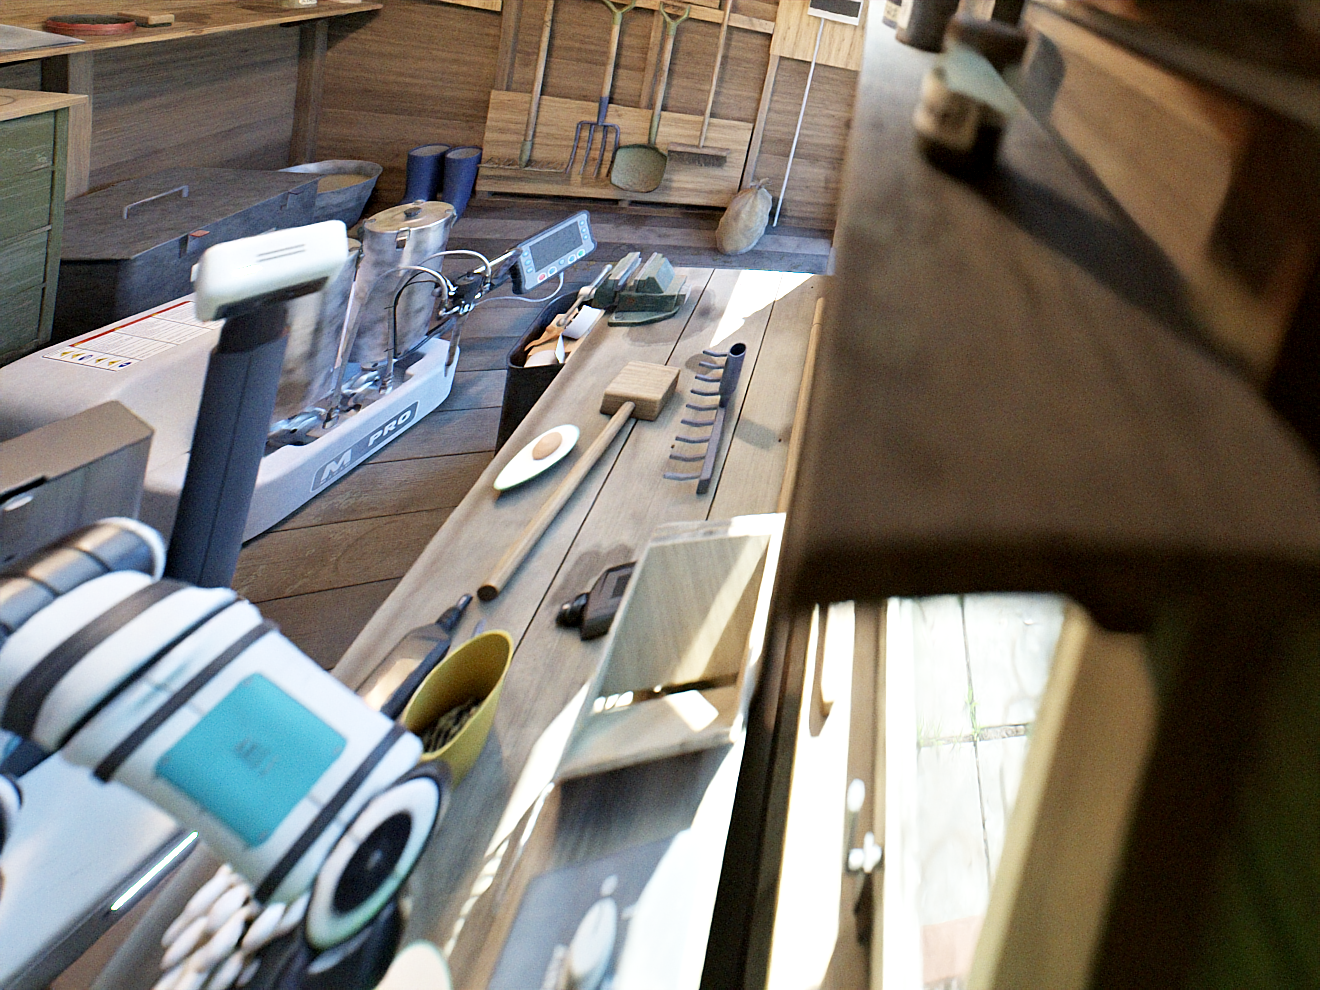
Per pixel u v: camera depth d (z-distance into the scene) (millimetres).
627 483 1023
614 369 1210
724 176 2957
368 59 2568
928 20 590
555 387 1155
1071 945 253
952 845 1342
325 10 2277
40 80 1883
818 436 136
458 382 1961
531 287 2011
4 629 580
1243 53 293
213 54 2226
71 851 777
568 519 965
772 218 3091
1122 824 234
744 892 715
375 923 555
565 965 503
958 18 296
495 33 2625
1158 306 230
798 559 115
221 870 657
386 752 595
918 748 1439
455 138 2710
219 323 1682
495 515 957
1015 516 132
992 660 1608
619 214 2902
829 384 150
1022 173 326
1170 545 139
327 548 1556
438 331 1852
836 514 122
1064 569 132
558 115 2713
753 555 718
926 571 124
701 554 706
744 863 729
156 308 1702
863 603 122
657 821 569
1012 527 130
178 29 1908
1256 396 197
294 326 1489
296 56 2481
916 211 247
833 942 522
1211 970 243
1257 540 147
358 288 1660
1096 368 184
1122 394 177
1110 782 243
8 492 719
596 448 1031
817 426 138
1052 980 261
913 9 593
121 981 642
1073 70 494
